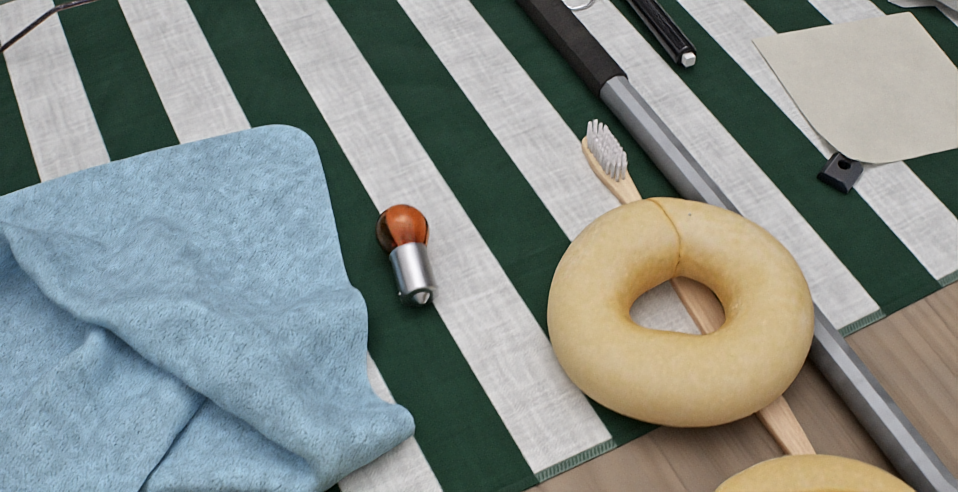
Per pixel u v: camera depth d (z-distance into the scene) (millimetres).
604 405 420
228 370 402
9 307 453
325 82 542
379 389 434
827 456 386
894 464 408
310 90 538
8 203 489
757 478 379
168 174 500
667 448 420
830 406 431
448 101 534
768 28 572
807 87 543
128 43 561
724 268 433
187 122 525
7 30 569
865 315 458
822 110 533
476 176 504
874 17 581
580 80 544
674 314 457
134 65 550
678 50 542
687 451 419
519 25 570
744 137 521
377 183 501
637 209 447
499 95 537
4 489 388
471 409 429
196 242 468
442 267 471
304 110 530
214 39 562
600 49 536
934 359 445
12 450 392
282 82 542
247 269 464
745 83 545
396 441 408
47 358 438
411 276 449
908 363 444
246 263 467
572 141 518
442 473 411
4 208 487
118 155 511
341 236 482
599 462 416
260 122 525
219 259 464
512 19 573
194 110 530
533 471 412
